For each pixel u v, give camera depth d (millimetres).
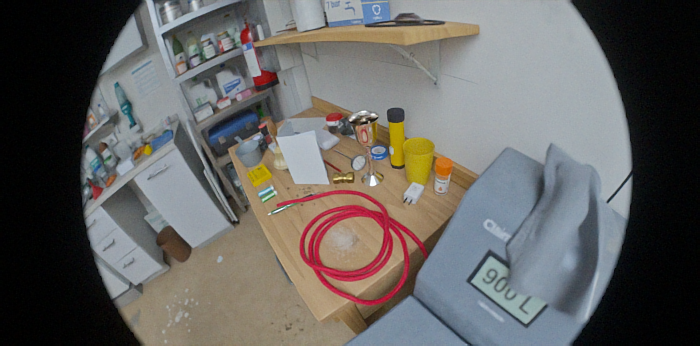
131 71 956
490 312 205
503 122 366
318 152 535
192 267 1374
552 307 140
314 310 354
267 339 976
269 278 1289
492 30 284
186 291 1208
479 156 456
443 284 258
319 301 367
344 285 387
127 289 1045
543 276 161
